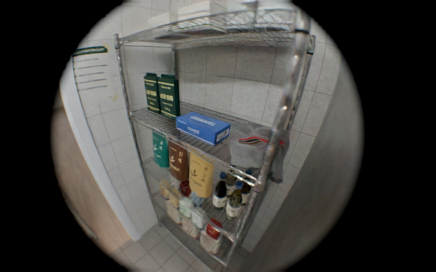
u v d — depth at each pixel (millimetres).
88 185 1879
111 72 716
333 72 469
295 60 232
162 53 921
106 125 793
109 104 768
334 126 324
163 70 977
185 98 1052
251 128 674
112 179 930
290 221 378
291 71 244
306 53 489
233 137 589
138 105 920
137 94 888
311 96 555
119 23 641
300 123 624
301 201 366
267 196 900
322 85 513
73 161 2299
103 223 1423
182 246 1318
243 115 800
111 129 825
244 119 793
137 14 692
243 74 712
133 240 1315
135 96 882
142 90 906
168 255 1228
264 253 502
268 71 631
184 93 1039
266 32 434
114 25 626
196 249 1300
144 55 829
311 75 526
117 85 768
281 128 298
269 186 862
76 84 596
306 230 216
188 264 1168
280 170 511
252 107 748
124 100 780
